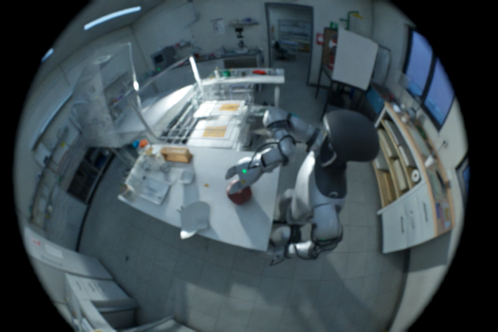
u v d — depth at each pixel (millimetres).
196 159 790
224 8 1540
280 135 389
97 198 1837
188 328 714
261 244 512
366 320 442
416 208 508
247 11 1575
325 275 969
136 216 1560
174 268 1183
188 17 1723
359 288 761
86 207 1660
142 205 669
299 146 1836
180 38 2261
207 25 1961
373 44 629
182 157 801
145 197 691
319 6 1007
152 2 913
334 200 305
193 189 686
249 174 424
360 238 1069
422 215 406
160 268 1181
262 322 803
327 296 834
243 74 1398
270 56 2545
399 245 605
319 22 1374
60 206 957
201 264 1202
